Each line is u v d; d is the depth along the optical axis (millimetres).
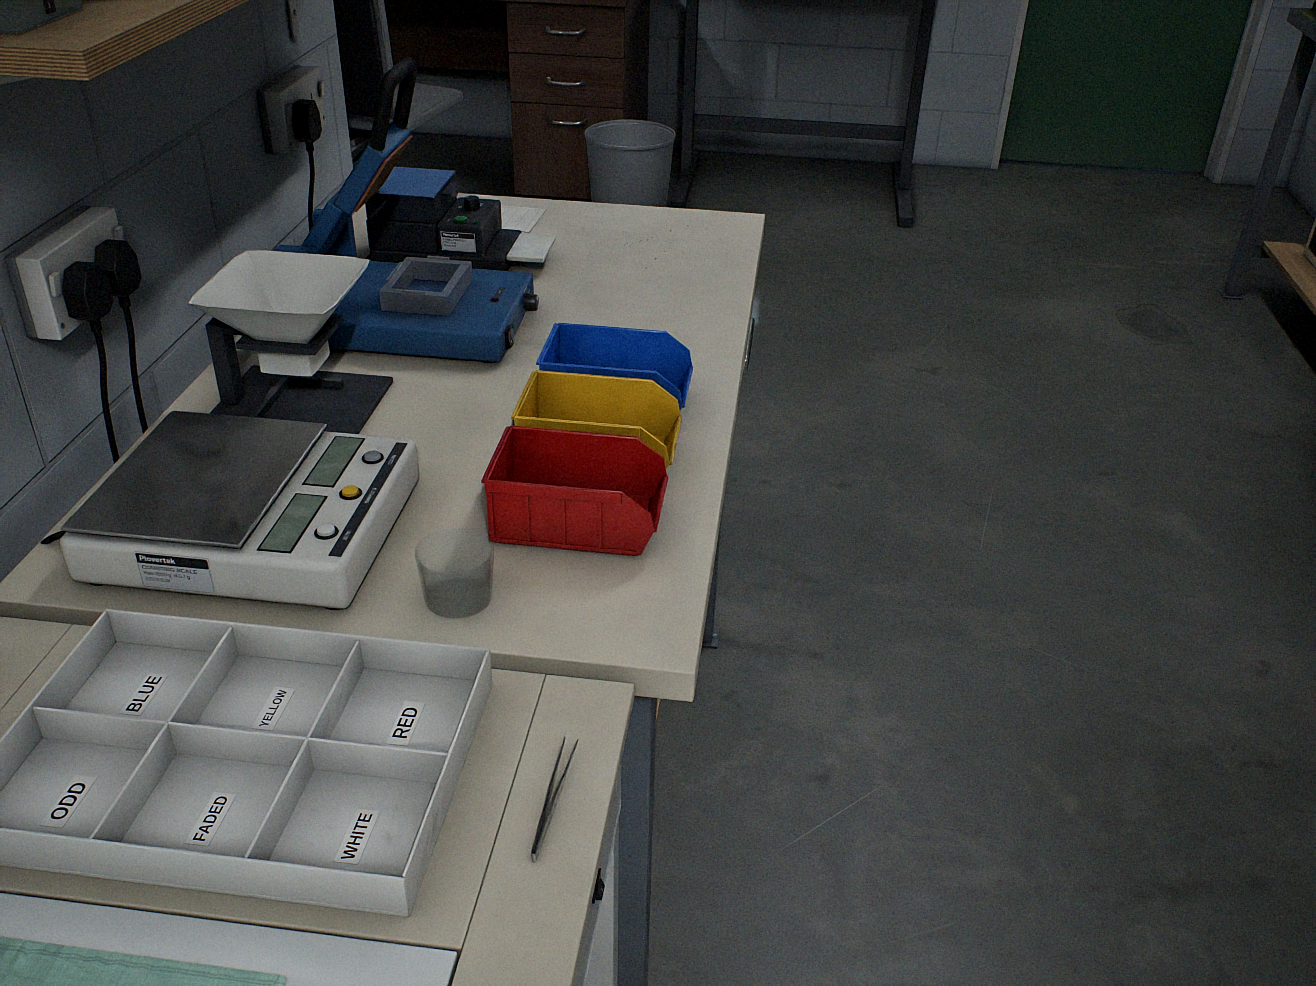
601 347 1454
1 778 909
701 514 1249
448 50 4760
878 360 3488
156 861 831
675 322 1632
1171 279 4037
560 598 1127
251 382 1446
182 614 1095
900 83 4819
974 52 4719
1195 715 2283
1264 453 3099
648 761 1155
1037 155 5010
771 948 1834
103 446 1357
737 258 1824
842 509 2838
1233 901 1927
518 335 1587
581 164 4389
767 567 2641
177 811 898
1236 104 4700
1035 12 4710
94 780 921
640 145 4220
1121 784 2132
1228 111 4768
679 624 1099
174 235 1470
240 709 989
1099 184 4830
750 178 4791
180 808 900
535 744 969
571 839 890
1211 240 4345
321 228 1490
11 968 789
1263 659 2423
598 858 881
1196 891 1942
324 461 1207
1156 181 4877
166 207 1445
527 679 1033
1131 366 3494
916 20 4682
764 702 2285
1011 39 4675
